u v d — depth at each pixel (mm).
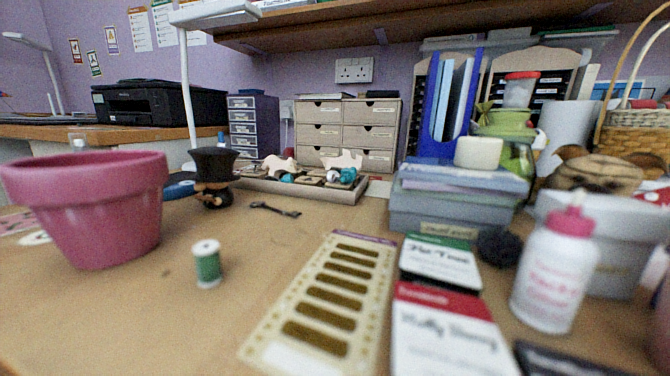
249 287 247
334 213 440
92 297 230
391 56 849
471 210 322
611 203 230
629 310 226
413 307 198
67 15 1418
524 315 208
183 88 721
